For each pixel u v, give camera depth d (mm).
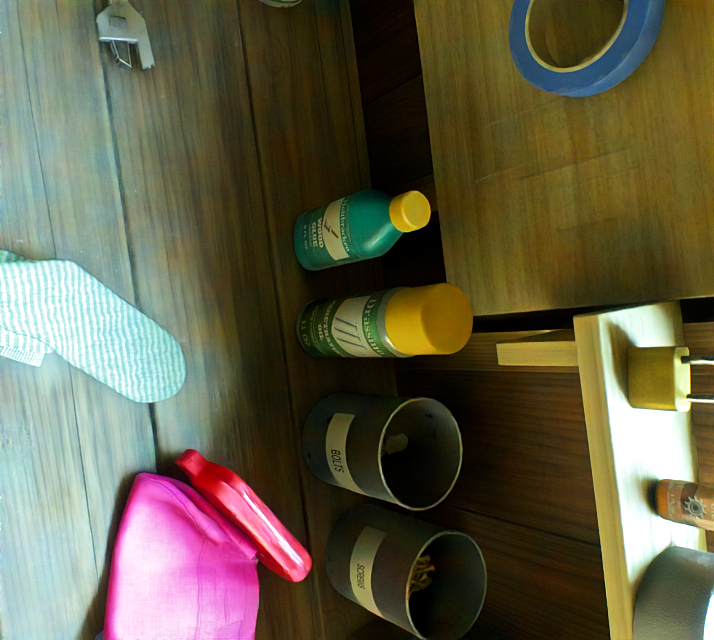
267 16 690
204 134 641
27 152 550
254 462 652
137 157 603
